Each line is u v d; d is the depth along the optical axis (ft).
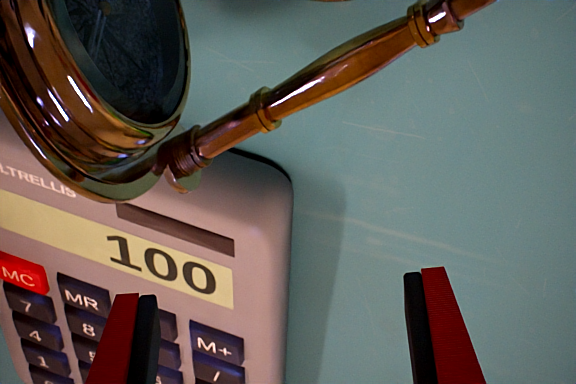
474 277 1.181
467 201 1.108
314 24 1.016
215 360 1.323
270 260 1.150
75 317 1.346
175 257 1.195
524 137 1.028
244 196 1.134
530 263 1.140
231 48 1.068
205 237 1.149
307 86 0.920
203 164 0.973
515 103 1.004
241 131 0.952
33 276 1.307
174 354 1.332
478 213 1.114
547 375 1.255
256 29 1.042
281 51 1.051
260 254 1.142
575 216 1.075
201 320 1.274
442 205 1.123
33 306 1.361
